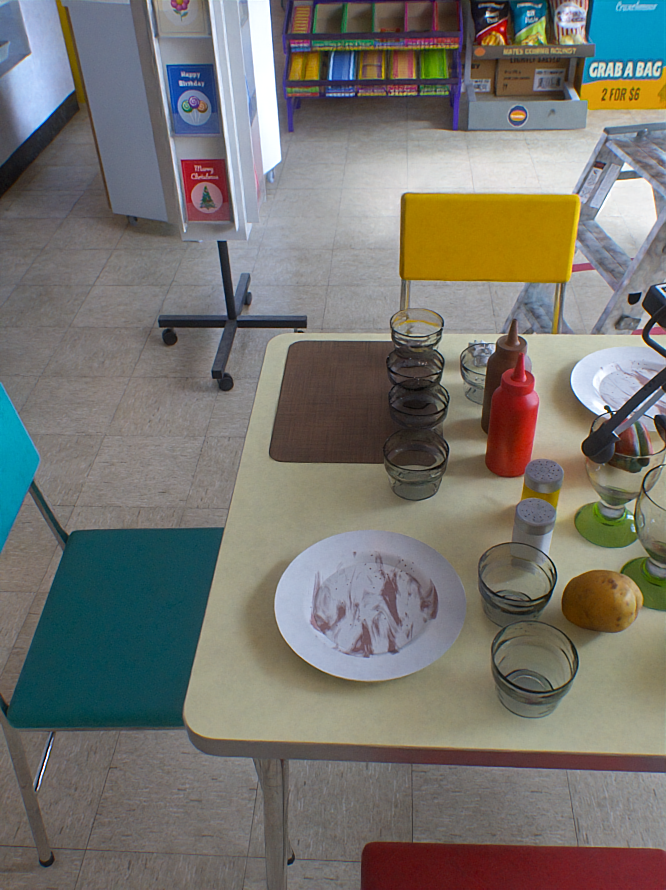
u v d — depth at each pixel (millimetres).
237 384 2647
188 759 1662
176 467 2346
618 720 883
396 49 4282
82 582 1403
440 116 4516
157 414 2538
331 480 1187
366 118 4526
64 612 1354
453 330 2855
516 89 4724
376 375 1381
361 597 1015
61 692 1238
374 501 1151
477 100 4703
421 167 3974
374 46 4114
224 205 2394
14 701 1230
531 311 2381
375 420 1288
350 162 4048
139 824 1563
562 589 1022
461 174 3895
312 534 1106
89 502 2246
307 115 4592
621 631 971
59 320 2983
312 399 1335
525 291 2397
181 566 1424
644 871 1017
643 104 4504
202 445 2418
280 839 1143
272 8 6553
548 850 1042
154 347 2828
